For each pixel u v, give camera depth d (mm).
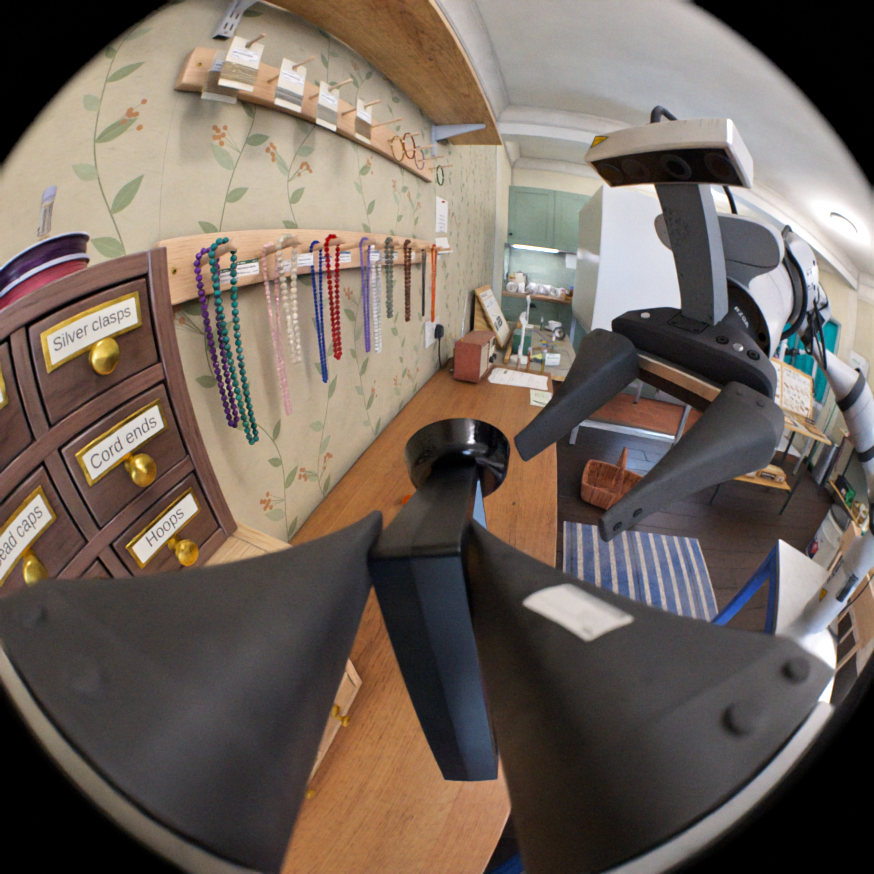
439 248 775
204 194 226
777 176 637
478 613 59
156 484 126
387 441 808
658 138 69
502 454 154
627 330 165
